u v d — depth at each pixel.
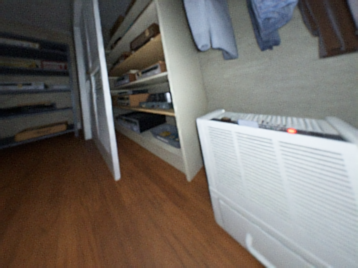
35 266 0.310
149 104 0.842
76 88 1.834
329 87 0.456
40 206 0.489
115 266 0.297
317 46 0.470
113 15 1.624
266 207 0.255
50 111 1.252
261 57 0.608
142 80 0.823
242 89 0.686
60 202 0.500
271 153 0.240
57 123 1.510
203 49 0.439
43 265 0.311
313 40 0.477
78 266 0.303
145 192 0.511
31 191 0.578
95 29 0.680
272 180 0.249
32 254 0.336
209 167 0.362
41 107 1.254
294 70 0.523
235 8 0.682
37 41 1.347
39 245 0.355
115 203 0.472
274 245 0.248
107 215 0.427
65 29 1.830
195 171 0.592
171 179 0.572
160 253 0.313
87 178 0.635
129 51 1.378
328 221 0.190
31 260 0.323
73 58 1.880
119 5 1.454
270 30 0.345
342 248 0.181
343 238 0.180
